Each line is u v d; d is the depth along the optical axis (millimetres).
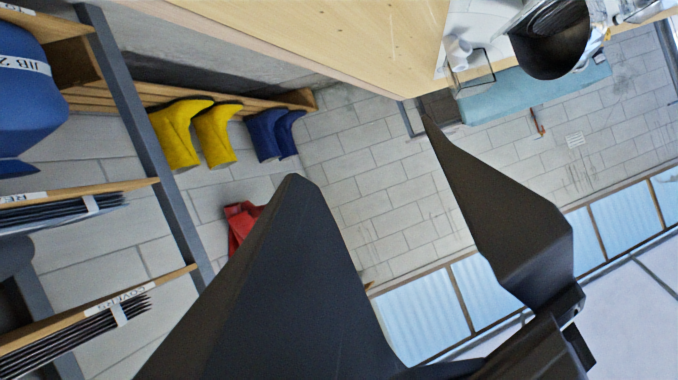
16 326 728
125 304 665
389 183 2062
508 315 2252
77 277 850
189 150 1147
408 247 2078
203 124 1285
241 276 54
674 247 2292
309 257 72
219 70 1321
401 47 328
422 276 2121
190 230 817
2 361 496
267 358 51
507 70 1606
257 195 1536
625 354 1554
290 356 55
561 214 52
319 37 247
